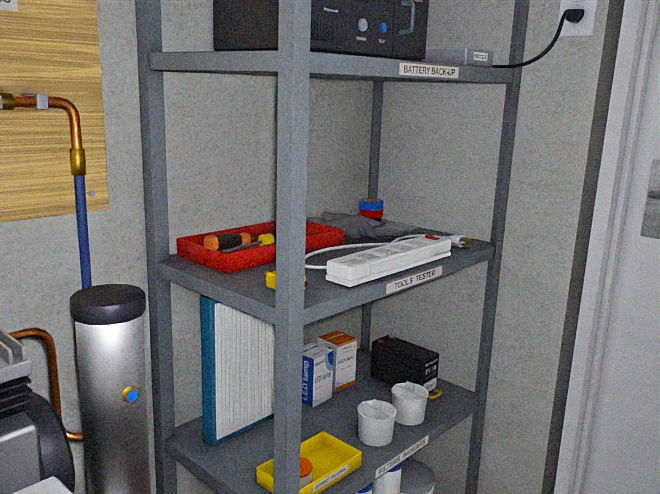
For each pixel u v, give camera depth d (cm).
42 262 100.6
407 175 150.3
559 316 129.5
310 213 144.6
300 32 78.7
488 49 130.6
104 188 103.9
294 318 88.4
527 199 130.1
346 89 145.3
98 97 100.1
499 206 128.2
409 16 101.9
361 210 145.6
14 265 97.4
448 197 143.3
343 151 148.8
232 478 108.8
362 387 143.2
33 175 95.0
